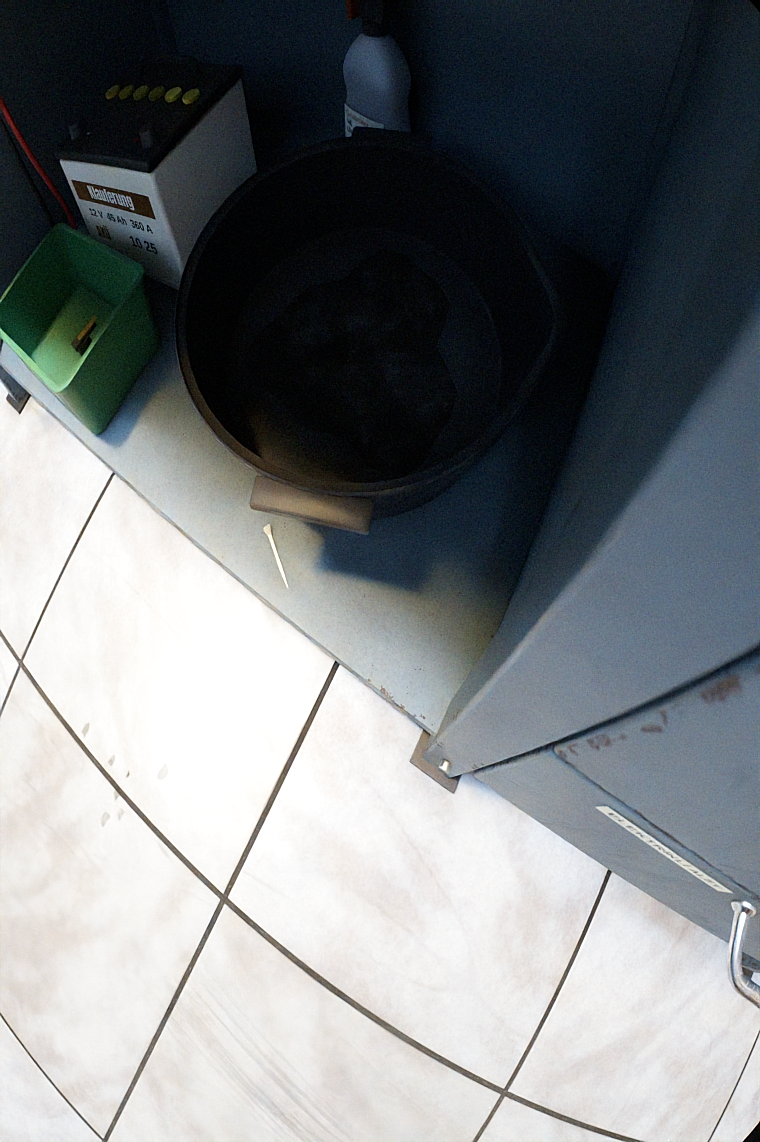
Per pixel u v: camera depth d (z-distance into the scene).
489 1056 0.479
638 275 0.344
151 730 0.594
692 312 0.077
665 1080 0.441
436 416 0.540
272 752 0.586
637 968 0.494
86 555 0.657
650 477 0.077
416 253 0.605
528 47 0.435
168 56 0.469
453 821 0.560
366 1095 0.471
